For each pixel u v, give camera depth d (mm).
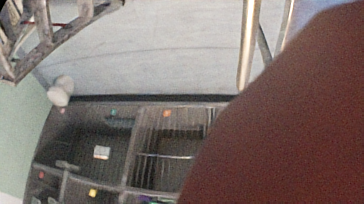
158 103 1652
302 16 219
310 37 80
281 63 98
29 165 1385
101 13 818
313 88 57
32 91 1489
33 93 1507
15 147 1216
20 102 1316
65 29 693
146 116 1764
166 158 2091
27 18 656
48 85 1741
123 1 917
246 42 227
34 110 1530
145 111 1717
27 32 895
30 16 674
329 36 62
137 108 1706
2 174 976
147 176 1760
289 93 71
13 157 1169
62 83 1554
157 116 1797
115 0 909
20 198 1139
